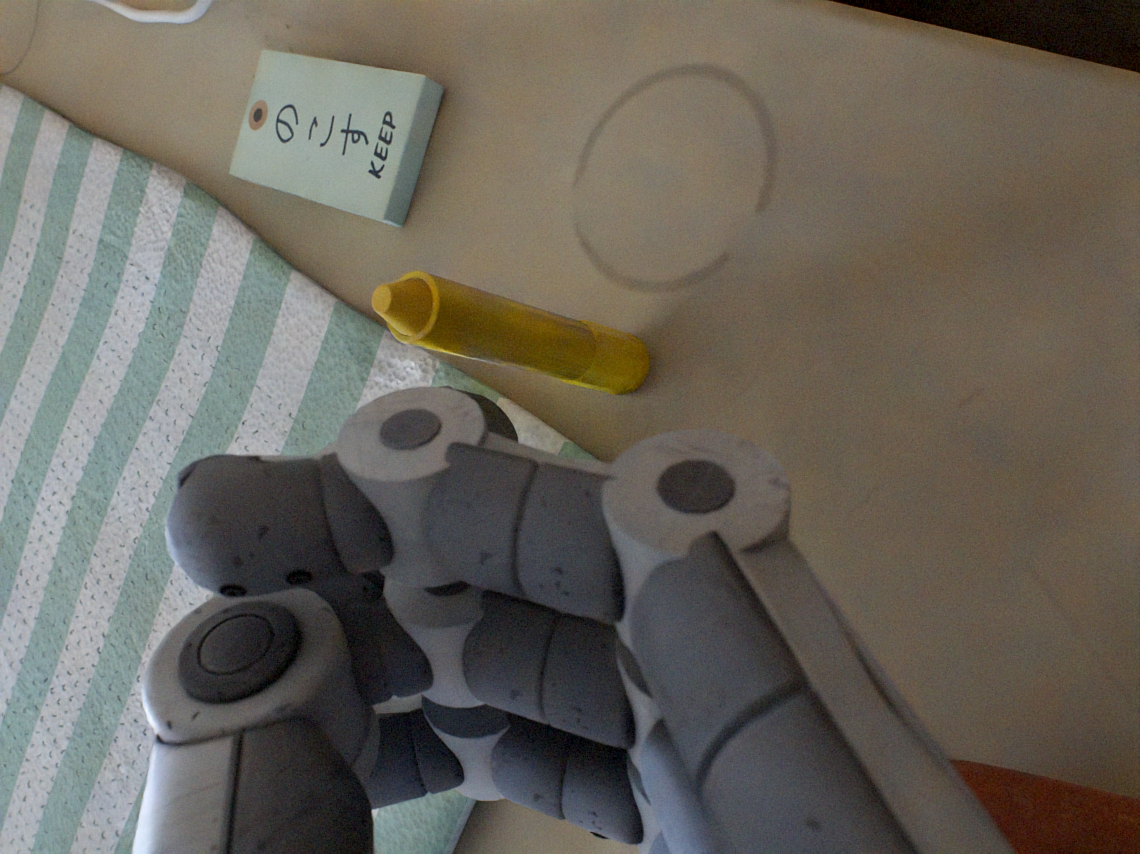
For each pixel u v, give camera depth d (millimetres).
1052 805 153
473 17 272
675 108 230
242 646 129
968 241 188
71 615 361
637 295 232
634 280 233
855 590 195
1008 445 180
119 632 341
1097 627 170
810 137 209
